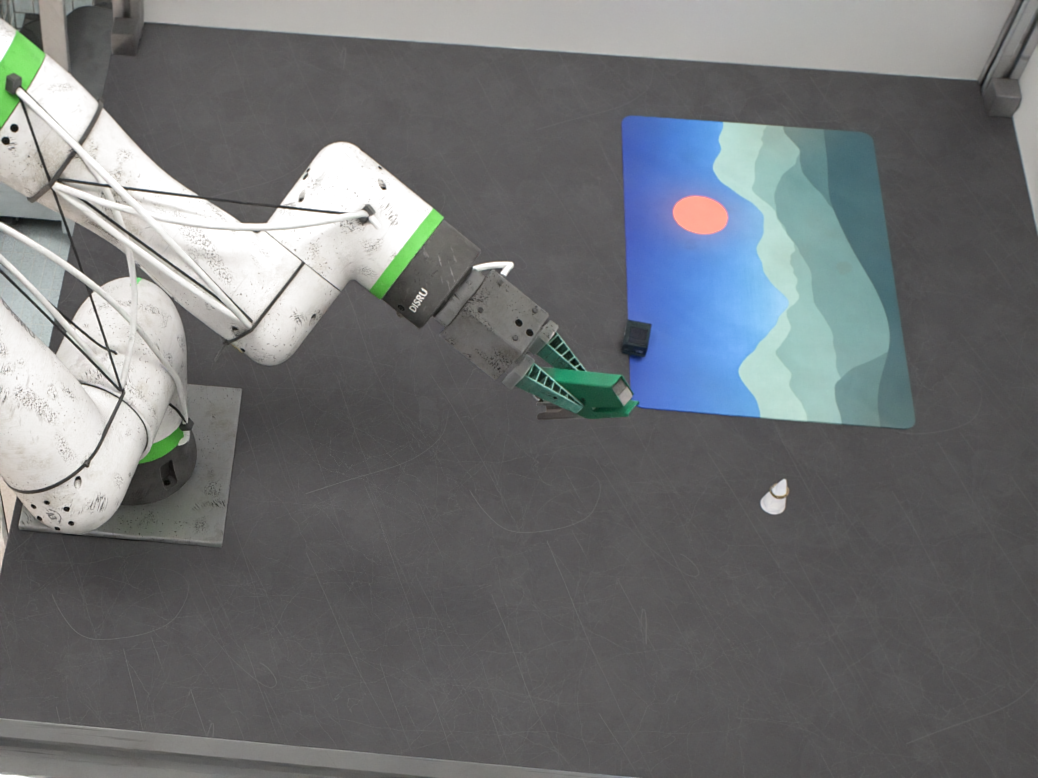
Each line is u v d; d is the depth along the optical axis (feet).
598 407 5.487
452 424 6.600
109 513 5.626
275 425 6.597
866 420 6.603
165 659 6.017
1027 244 7.129
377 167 5.349
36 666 6.001
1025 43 7.370
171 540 6.271
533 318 5.422
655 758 5.802
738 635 6.072
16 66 4.952
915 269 7.050
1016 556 6.260
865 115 7.563
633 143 7.455
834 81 7.686
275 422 6.605
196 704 5.917
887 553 6.267
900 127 7.520
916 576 6.211
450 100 7.617
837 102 7.610
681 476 6.462
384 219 5.291
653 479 6.454
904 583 6.194
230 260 5.310
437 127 7.520
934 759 5.799
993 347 6.816
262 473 6.469
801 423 6.603
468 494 6.415
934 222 7.199
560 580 6.201
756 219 7.200
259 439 6.559
